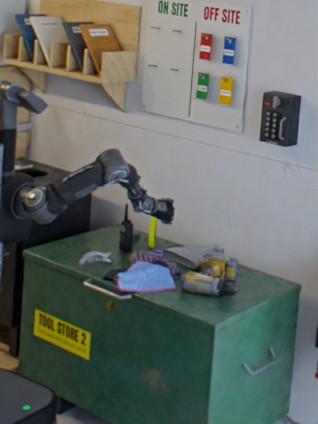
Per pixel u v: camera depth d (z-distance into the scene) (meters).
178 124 3.639
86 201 3.732
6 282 3.492
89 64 3.666
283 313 3.148
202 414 2.854
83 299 3.156
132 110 3.785
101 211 3.913
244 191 3.455
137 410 3.021
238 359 2.944
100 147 3.904
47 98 4.092
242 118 3.436
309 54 3.262
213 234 3.552
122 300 3.045
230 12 3.448
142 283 3.071
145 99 3.720
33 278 3.308
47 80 4.088
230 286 3.019
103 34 3.748
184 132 3.621
